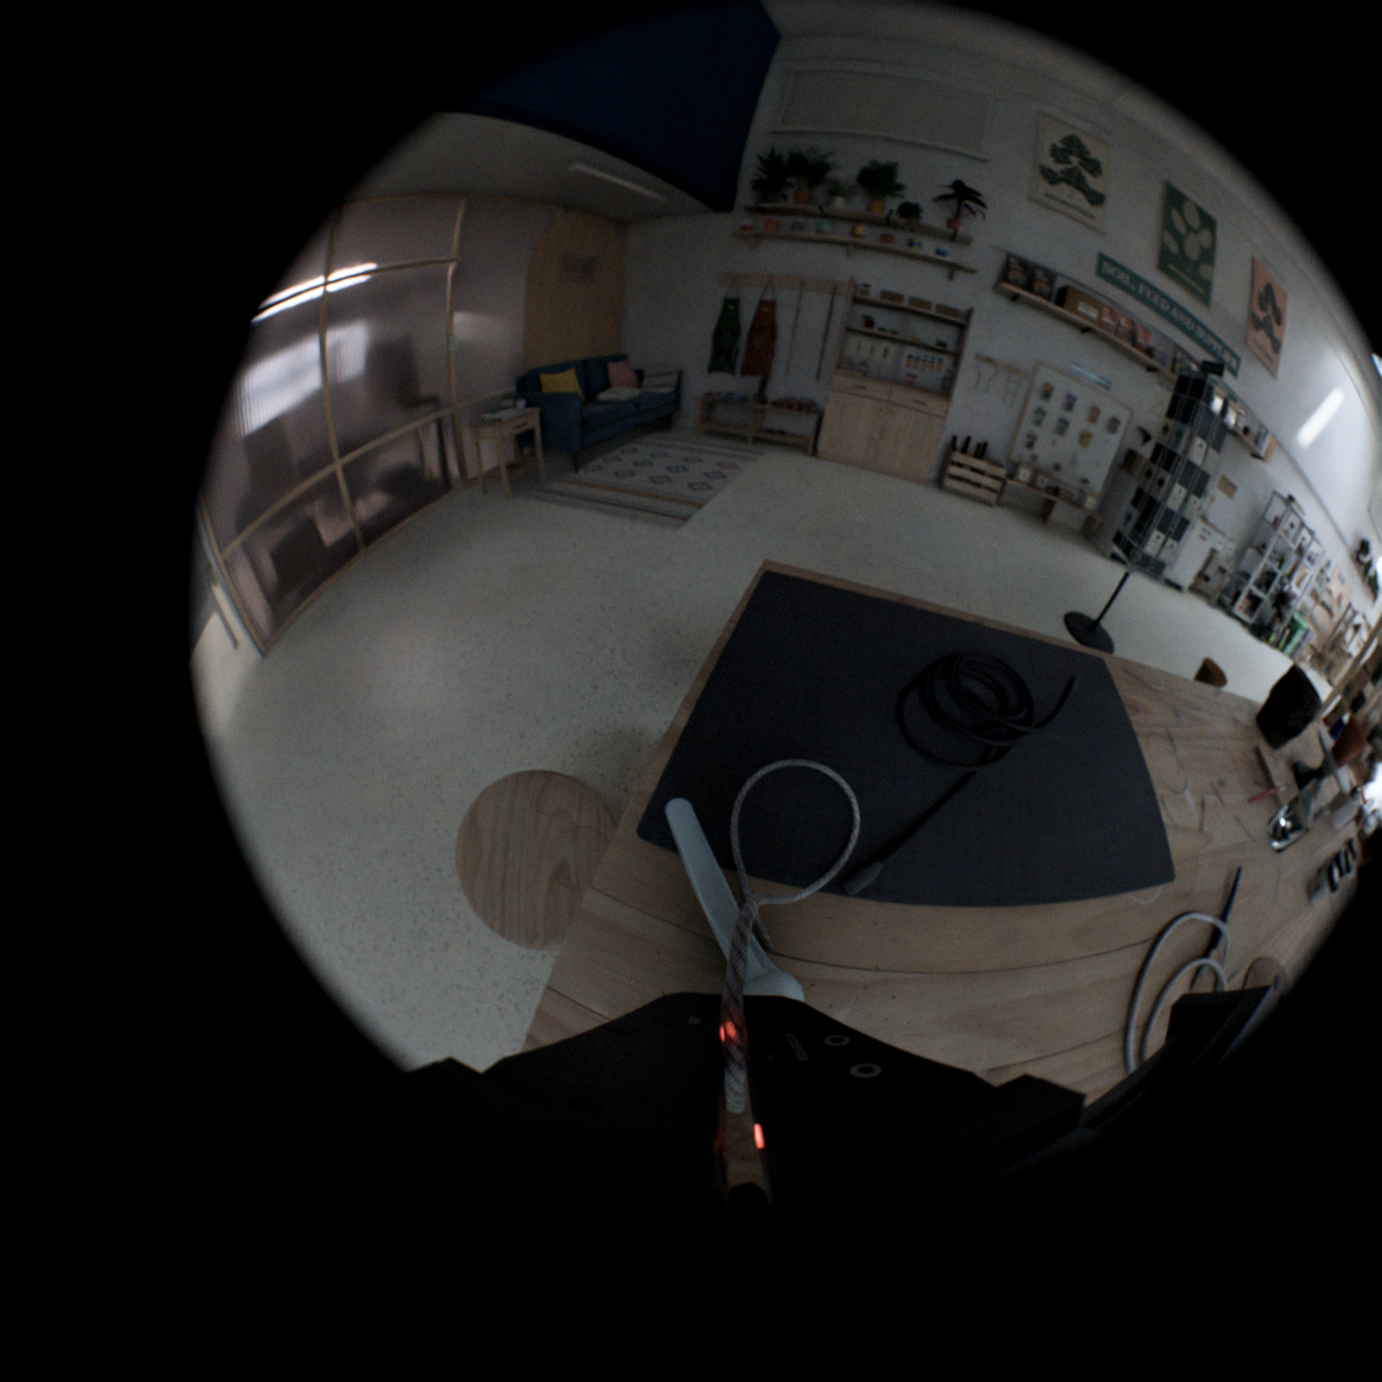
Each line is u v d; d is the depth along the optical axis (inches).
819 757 12.30
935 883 9.08
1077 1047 3.60
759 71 37.90
